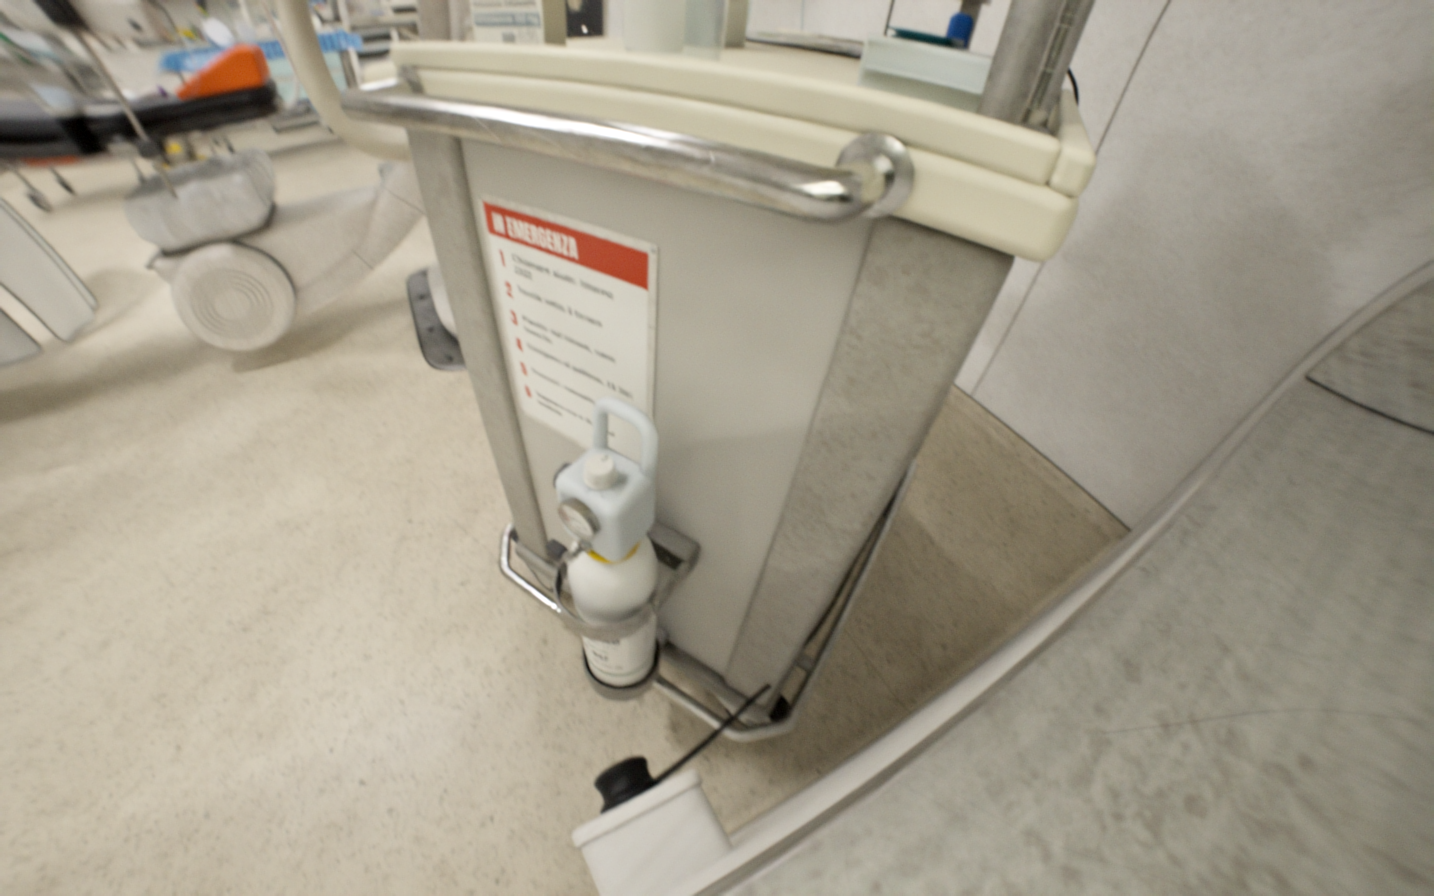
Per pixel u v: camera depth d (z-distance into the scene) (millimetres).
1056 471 1434
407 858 741
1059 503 1396
